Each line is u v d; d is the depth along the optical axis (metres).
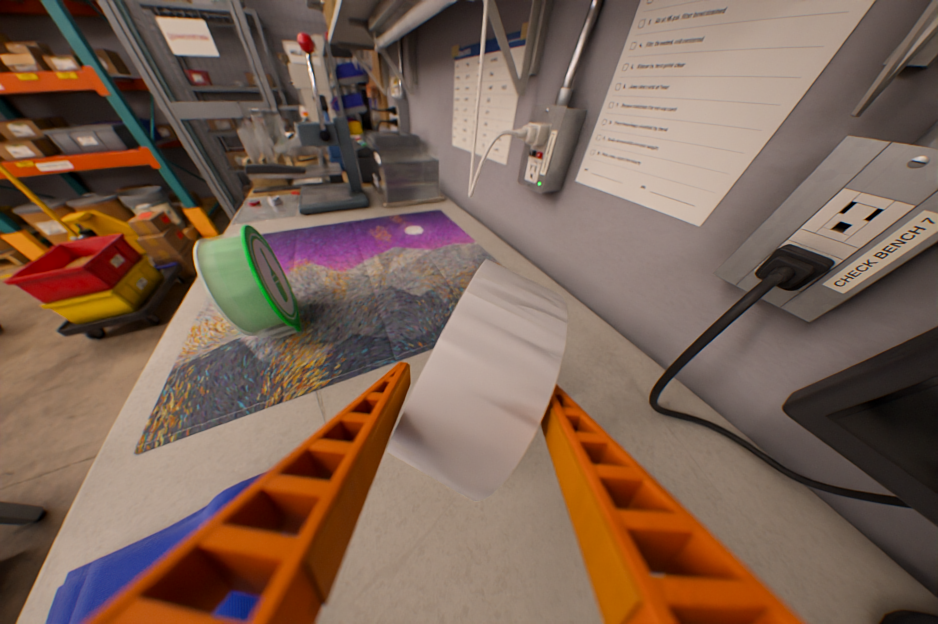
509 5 0.379
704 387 0.284
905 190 0.123
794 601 0.149
